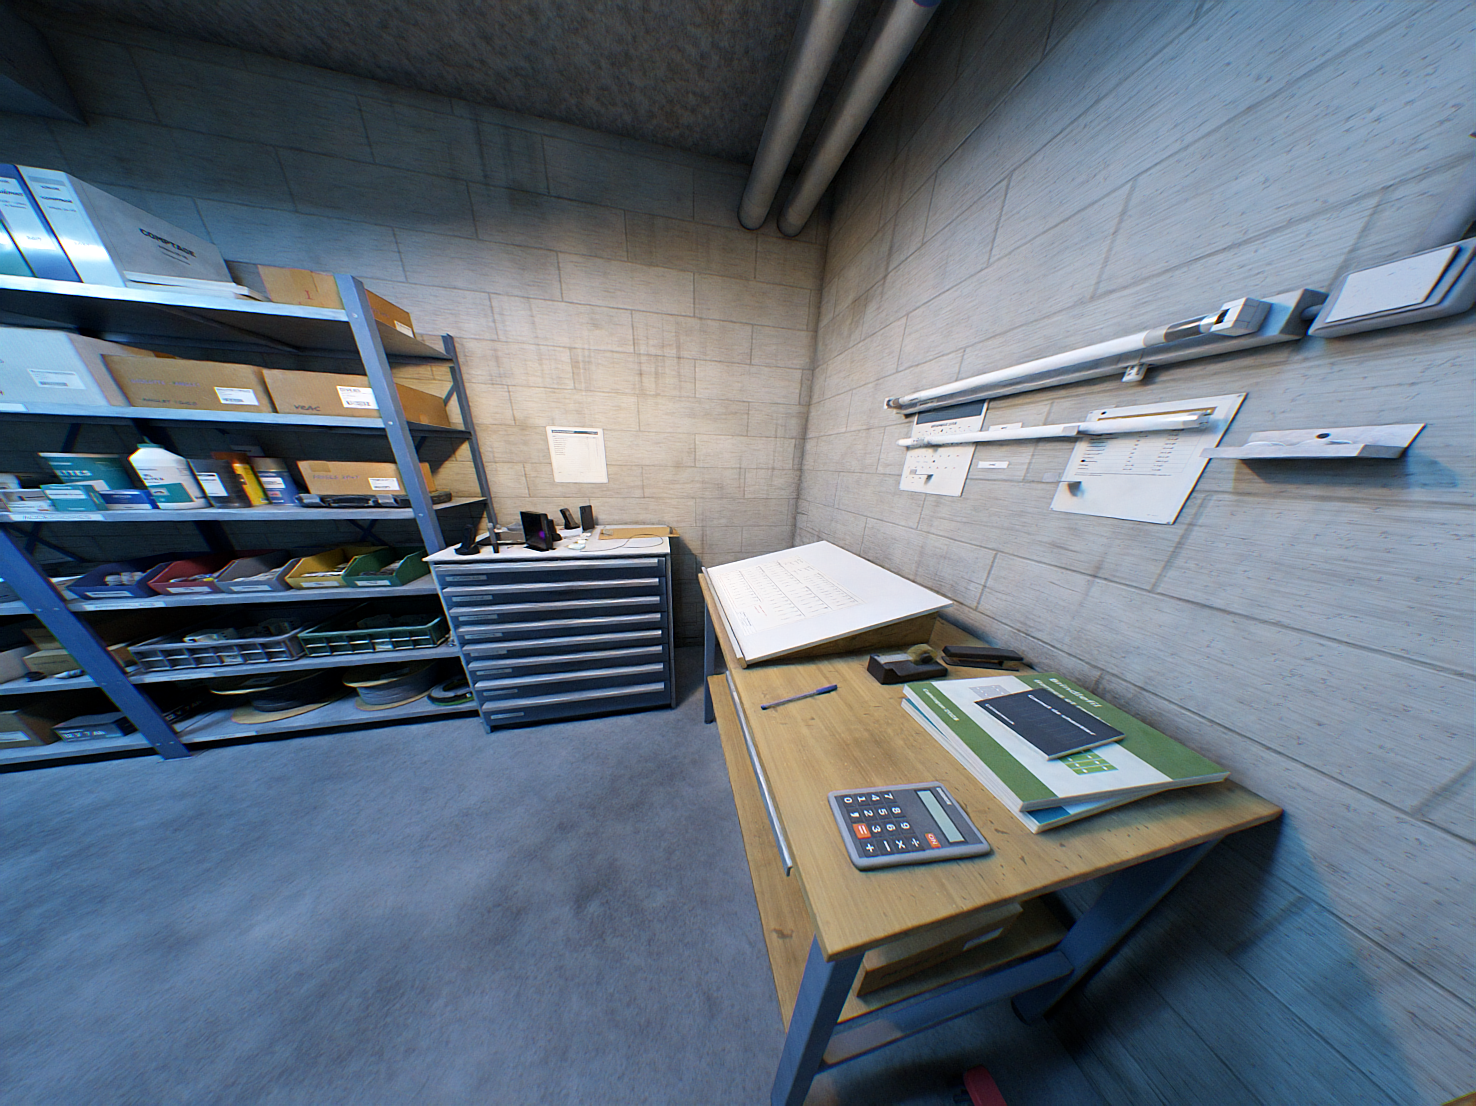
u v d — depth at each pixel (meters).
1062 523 0.619
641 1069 0.618
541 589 1.123
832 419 1.418
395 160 1.067
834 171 1.060
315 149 1.026
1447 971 0.324
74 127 0.925
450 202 1.127
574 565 1.115
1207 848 0.444
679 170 1.216
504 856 0.941
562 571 1.148
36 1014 0.660
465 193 1.127
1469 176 0.291
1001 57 0.688
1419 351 0.324
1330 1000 0.383
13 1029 0.642
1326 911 0.383
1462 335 0.306
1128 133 0.512
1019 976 0.572
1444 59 0.308
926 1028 0.521
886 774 0.436
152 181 0.986
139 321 0.979
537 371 1.355
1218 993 0.463
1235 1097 0.452
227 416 0.895
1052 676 0.598
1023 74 0.650
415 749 1.276
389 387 0.949
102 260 0.816
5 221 0.766
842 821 0.368
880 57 0.760
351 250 1.121
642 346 1.398
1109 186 0.536
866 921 0.294
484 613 1.113
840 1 0.667
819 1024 0.380
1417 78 0.320
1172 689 0.493
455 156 1.091
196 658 1.130
